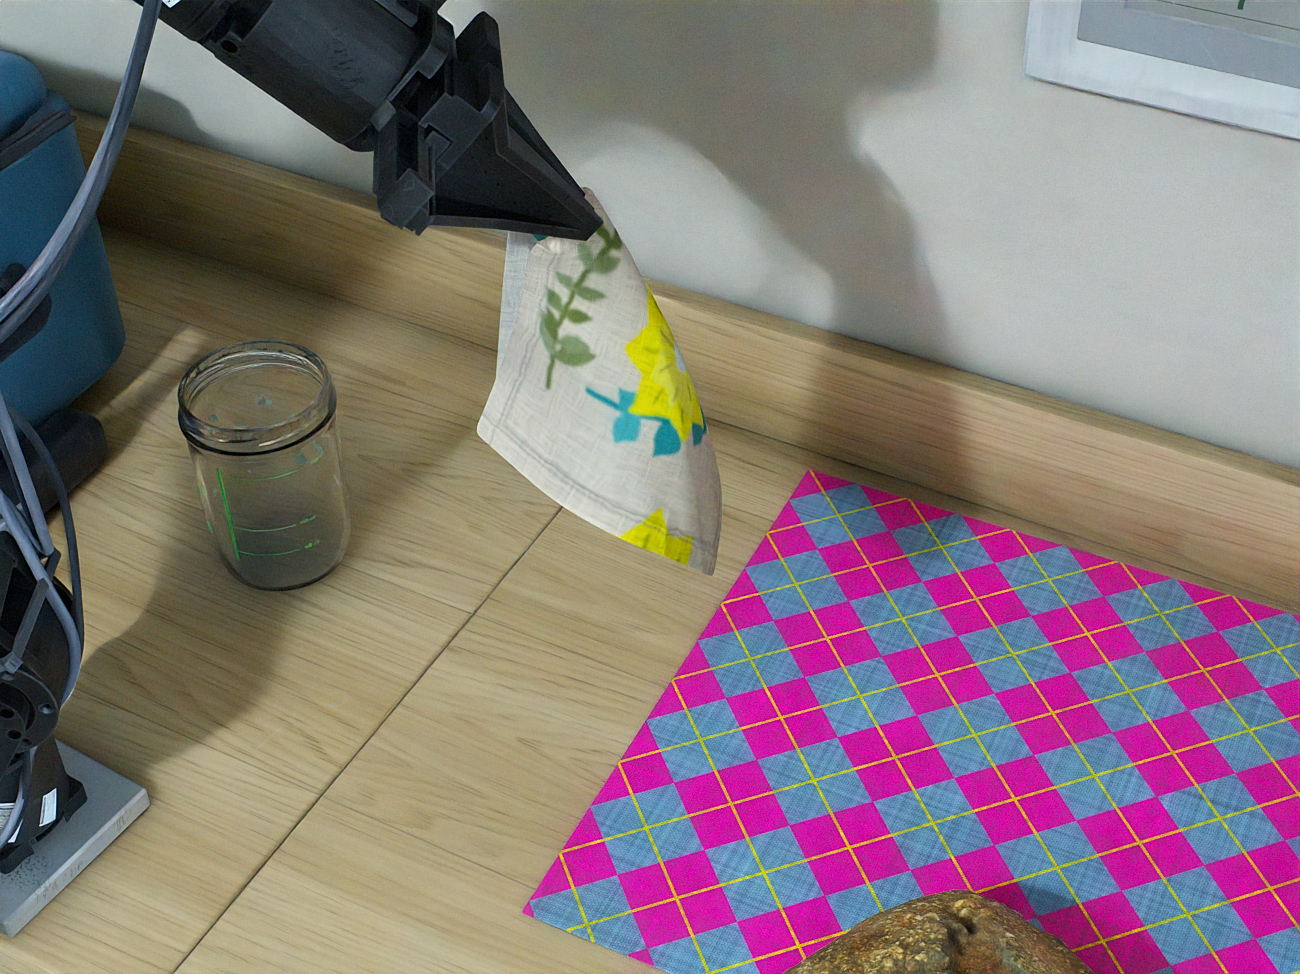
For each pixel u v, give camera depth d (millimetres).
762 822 915
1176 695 971
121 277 1268
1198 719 958
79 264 1098
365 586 1043
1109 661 989
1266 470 980
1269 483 978
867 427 1088
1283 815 912
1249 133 886
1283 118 851
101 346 1138
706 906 879
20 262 1054
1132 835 905
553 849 907
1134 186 931
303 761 951
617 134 1069
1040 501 1059
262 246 1248
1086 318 992
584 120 1074
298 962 862
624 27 1022
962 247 1002
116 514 1092
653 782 934
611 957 861
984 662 990
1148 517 1029
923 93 957
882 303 1051
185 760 953
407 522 1082
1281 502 981
